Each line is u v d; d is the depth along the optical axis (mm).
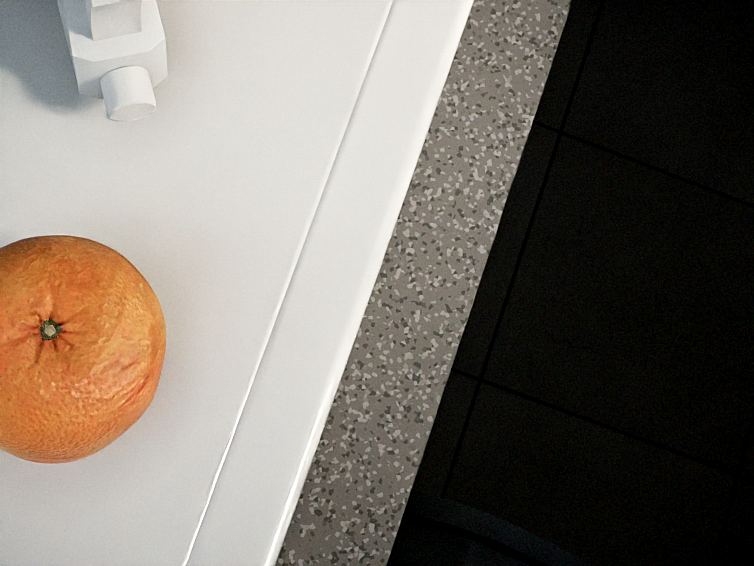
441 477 1622
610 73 1764
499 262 1689
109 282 376
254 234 431
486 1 757
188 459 413
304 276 430
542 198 1714
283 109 441
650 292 1709
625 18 1784
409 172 444
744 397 1697
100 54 404
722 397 1693
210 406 418
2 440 373
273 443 418
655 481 1658
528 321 1678
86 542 404
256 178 435
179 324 421
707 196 1747
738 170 1761
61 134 429
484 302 1675
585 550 1628
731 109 1778
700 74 1782
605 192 1728
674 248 1726
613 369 1681
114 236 424
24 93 430
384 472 694
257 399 420
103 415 372
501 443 1641
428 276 719
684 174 1749
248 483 414
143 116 420
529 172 1719
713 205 1746
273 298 427
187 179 431
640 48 1778
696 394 1689
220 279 426
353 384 701
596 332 1688
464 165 735
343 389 700
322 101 443
